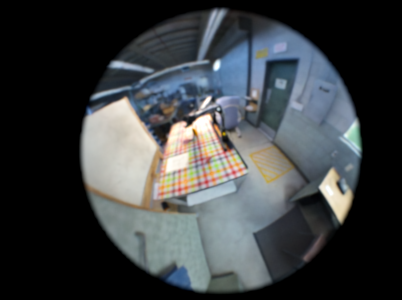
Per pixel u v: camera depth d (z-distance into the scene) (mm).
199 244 729
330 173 564
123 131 478
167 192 619
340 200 311
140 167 641
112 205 156
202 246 768
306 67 556
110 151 326
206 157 872
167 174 755
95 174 177
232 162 794
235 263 563
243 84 2303
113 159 345
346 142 401
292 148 1462
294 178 1312
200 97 3702
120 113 433
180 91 5337
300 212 857
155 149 1001
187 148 1008
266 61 1150
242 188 1378
